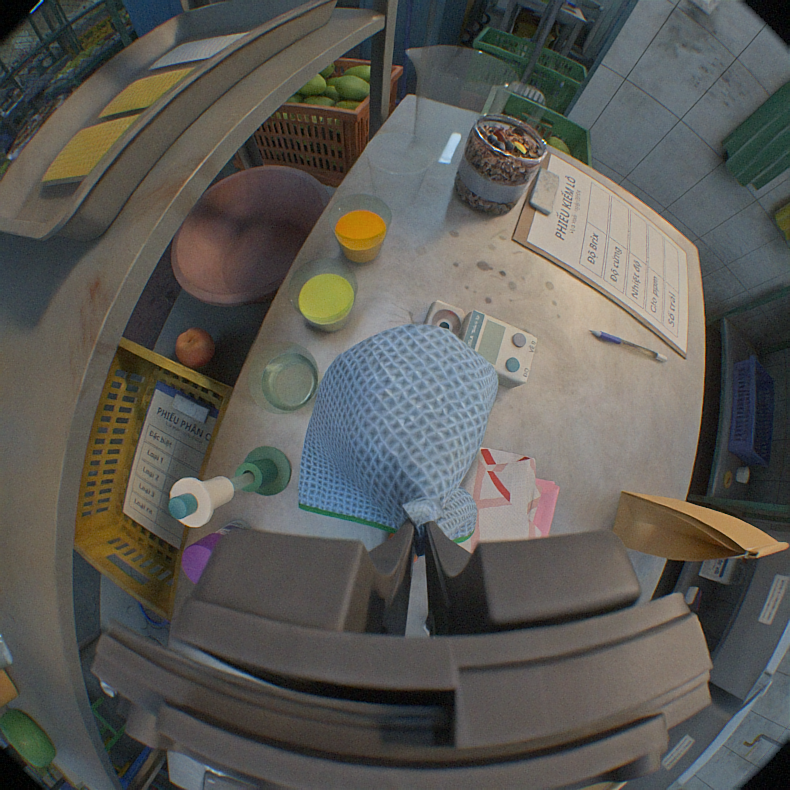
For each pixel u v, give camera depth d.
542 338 0.312
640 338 0.325
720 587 0.919
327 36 0.187
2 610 0.086
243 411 0.282
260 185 0.536
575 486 0.294
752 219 0.579
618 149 0.773
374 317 0.302
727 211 0.657
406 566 0.088
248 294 0.469
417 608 0.268
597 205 0.344
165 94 0.107
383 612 0.050
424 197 0.326
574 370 0.311
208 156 0.156
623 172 0.859
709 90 0.291
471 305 0.311
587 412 0.306
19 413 0.122
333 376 0.204
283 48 0.174
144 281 0.158
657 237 0.350
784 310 0.758
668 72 0.347
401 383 0.162
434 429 0.153
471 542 0.241
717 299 1.107
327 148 0.750
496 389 0.212
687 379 0.325
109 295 0.138
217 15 0.163
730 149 0.399
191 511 0.133
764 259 0.670
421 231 0.319
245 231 0.618
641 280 0.333
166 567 0.485
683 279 0.344
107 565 0.373
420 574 0.273
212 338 0.557
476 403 0.165
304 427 0.284
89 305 0.136
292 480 0.277
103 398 0.421
